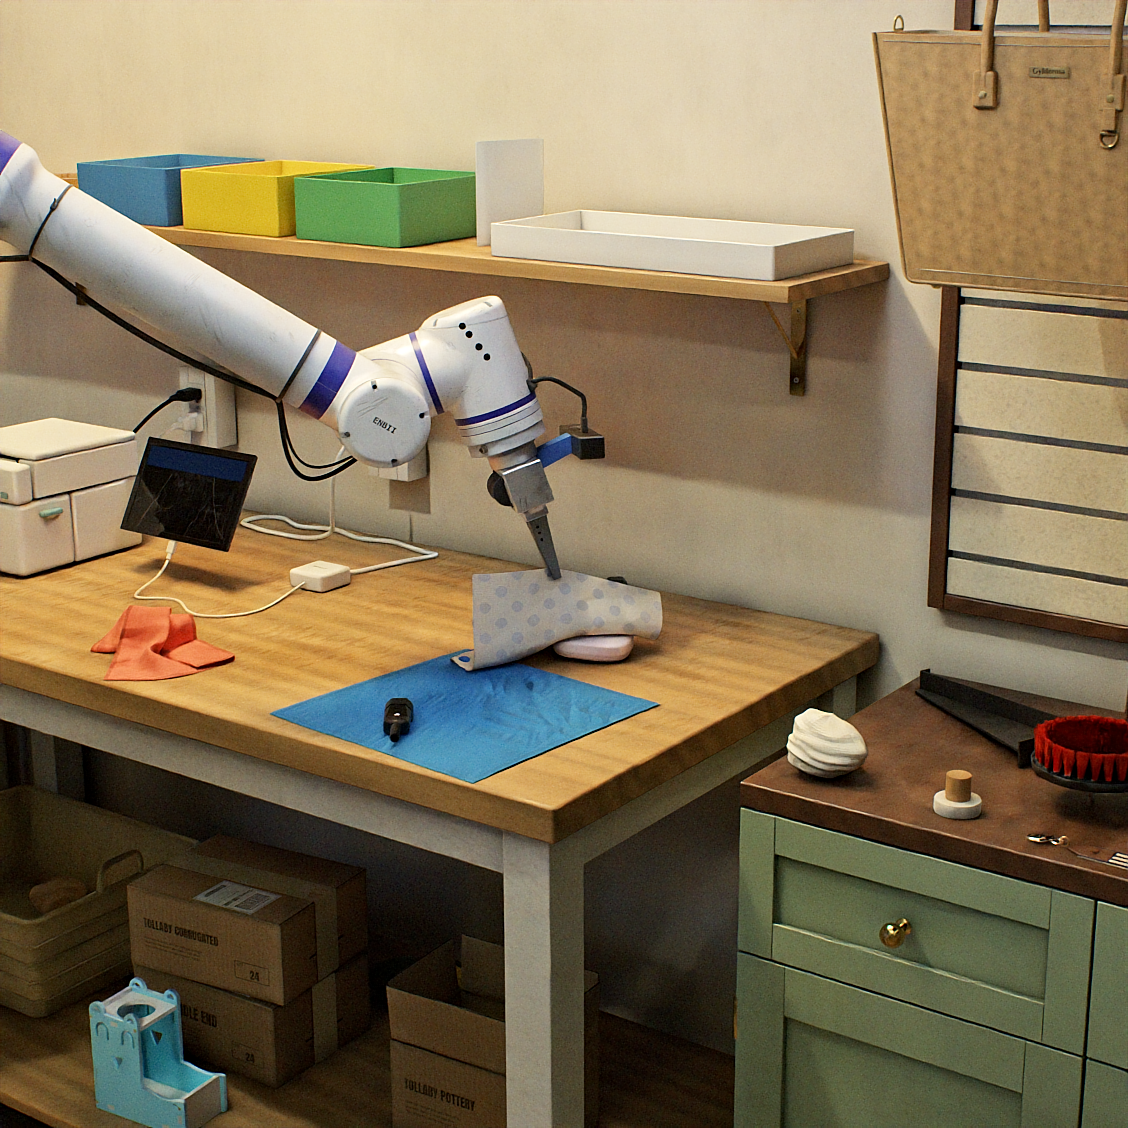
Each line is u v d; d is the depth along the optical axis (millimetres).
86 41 3142
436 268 2519
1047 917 1986
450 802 2077
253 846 2897
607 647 2409
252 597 2693
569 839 2065
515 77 2681
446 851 2153
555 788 2046
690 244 2315
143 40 3069
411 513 2963
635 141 2593
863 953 2124
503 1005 2666
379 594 2703
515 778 2073
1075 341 2287
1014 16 2244
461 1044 2508
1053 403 2319
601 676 2378
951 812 2067
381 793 2134
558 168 2673
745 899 2199
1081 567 2343
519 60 2671
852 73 2394
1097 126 1934
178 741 2371
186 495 2756
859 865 2102
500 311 2330
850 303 2463
